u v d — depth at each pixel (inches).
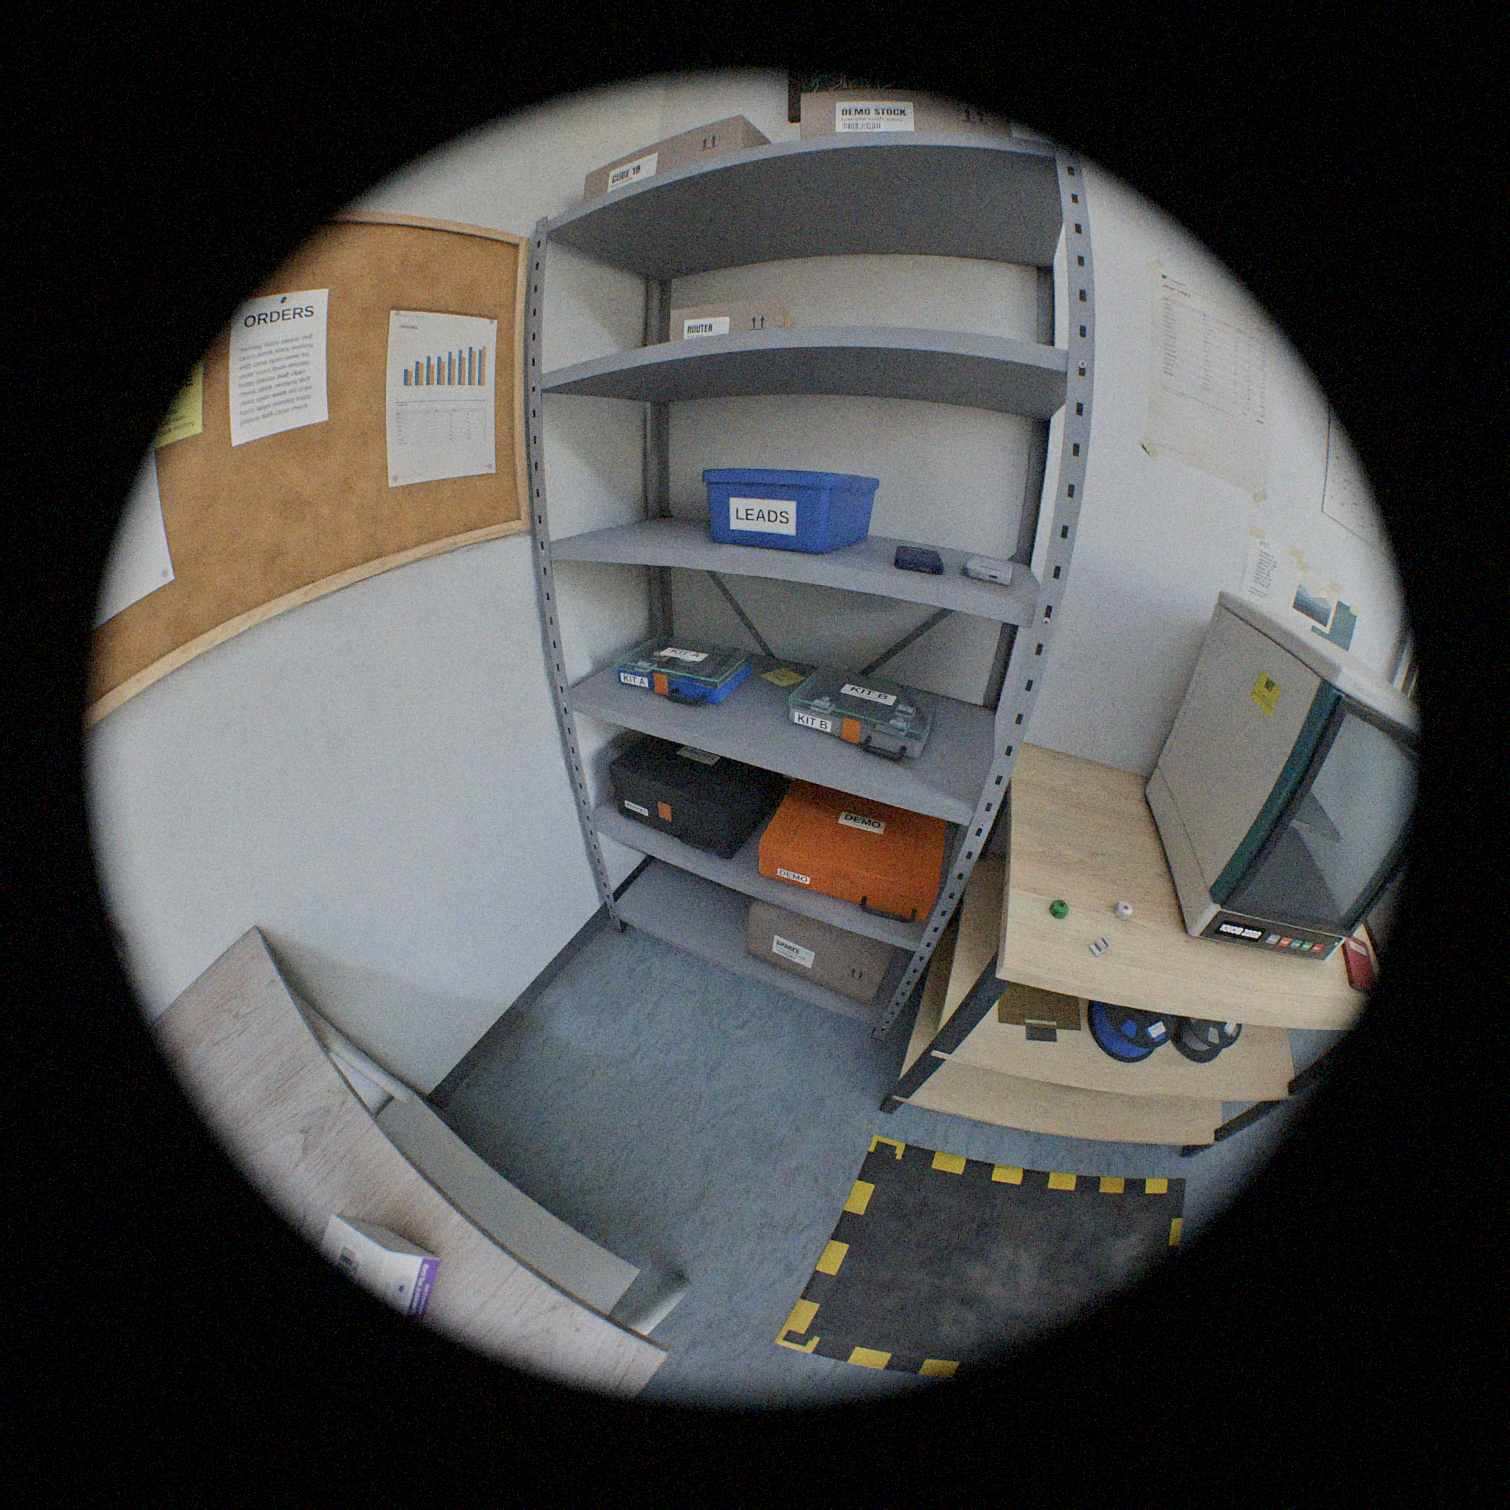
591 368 22.91
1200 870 19.70
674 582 46.53
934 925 31.88
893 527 35.10
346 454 16.70
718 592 44.98
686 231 20.99
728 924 51.62
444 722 29.59
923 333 15.71
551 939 46.01
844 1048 42.16
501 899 38.24
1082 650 32.39
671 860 41.86
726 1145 33.32
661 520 40.97
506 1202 20.82
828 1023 44.77
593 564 39.46
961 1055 26.60
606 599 42.44
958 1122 33.83
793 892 38.23
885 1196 28.22
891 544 32.00
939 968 44.38
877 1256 23.15
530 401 25.54
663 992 47.61
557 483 32.65
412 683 26.39
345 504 17.92
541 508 29.58
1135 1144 26.33
